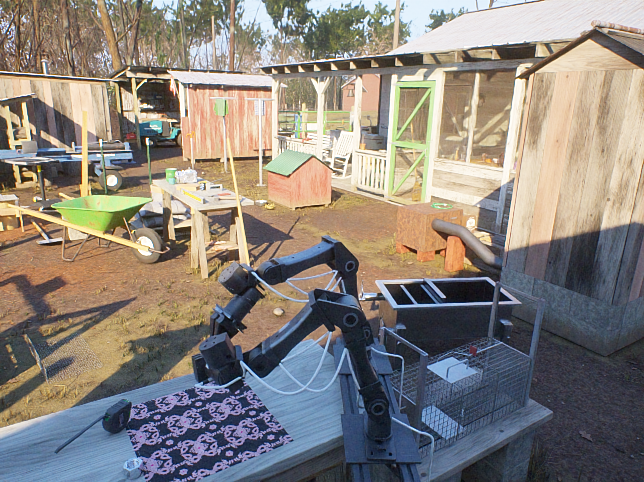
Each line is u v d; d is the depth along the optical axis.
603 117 3.218
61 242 5.745
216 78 12.834
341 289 1.525
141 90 17.844
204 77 12.713
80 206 5.283
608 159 3.228
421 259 5.350
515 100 6.085
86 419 1.372
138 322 3.781
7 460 1.212
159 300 4.195
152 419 1.377
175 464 1.212
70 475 1.170
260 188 9.460
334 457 1.388
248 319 3.881
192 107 12.244
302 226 6.736
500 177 6.453
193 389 1.523
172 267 5.005
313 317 1.112
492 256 4.656
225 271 1.324
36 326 3.674
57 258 5.190
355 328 1.120
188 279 4.690
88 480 1.156
